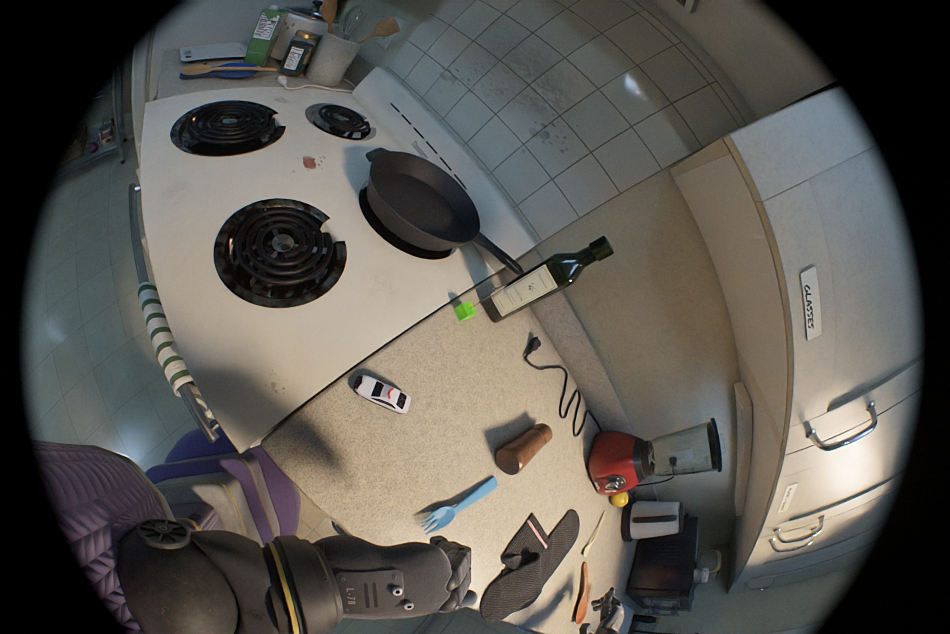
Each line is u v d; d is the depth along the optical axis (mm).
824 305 93
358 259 350
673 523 536
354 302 326
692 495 651
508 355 517
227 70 175
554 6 197
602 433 654
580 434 621
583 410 675
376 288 358
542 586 348
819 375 114
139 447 358
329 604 68
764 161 87
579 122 363
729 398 455
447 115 476
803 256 98
